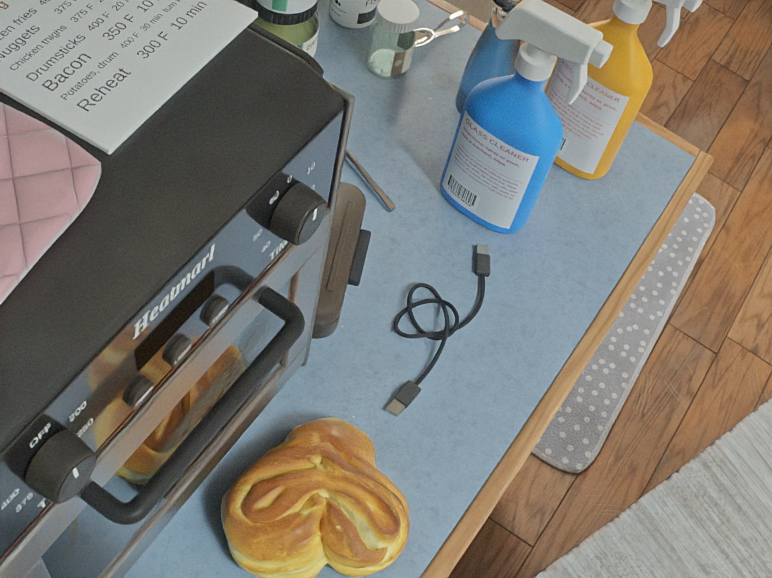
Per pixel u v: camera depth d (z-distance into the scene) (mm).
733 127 2517
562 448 1909
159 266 498
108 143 519
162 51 563
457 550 817
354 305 938
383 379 899
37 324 460
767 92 2623
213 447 754
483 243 1003
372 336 922
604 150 1029
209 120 543
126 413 547
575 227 1033
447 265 980
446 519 832
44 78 538
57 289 470
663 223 1055
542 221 1031
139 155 522
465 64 1147
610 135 1009
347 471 793
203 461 746
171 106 545
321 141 583
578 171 1064
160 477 558
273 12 1025
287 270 659
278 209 575
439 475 854
